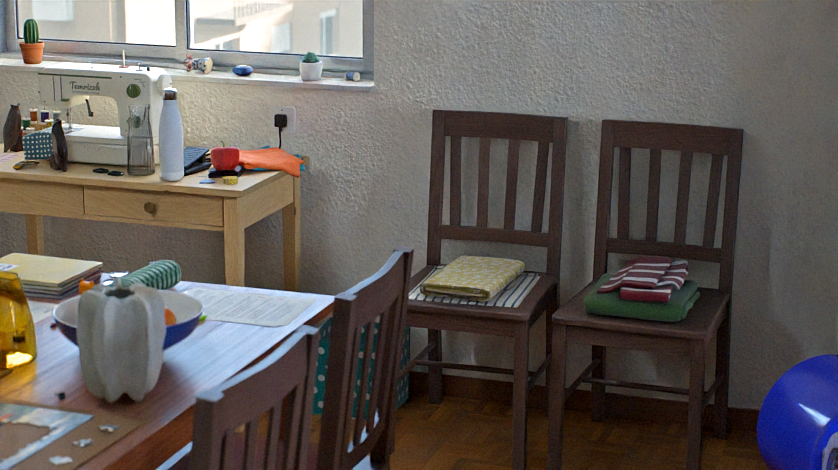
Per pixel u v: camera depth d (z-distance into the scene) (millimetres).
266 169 5169
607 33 5023
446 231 5201
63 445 2894
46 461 2823
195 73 5489
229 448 2734
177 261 5639
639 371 5226
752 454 4968
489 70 5160
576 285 5227
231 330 3545
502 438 5079
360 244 5420
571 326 4715
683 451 4987
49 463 2815
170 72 5505
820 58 4850
